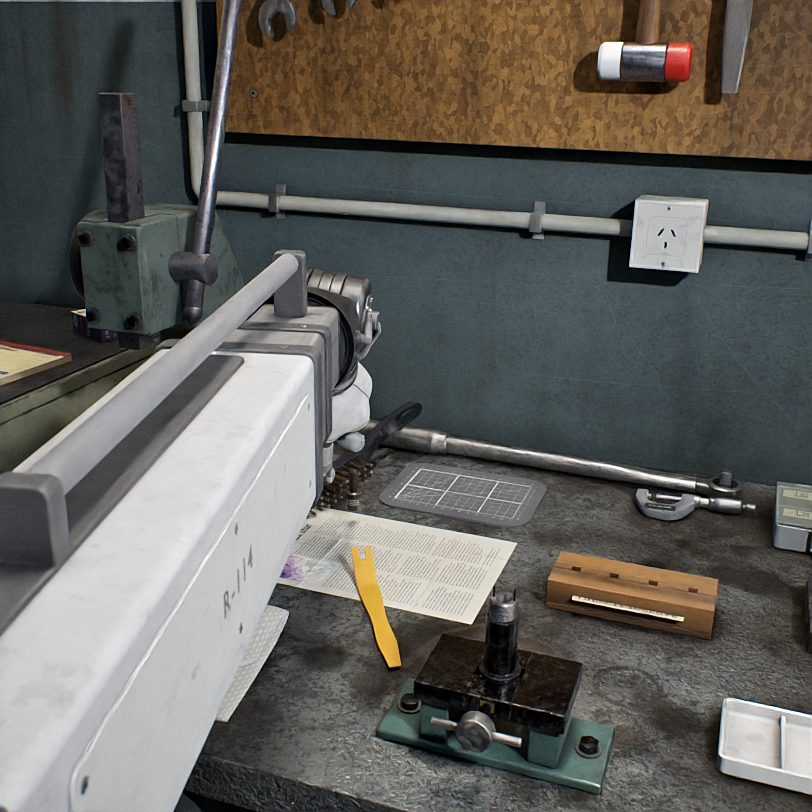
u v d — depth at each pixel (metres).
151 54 1.307
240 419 0.448
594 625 0.883
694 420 1.207
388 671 0.811
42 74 1.374
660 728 0.748
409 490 1.144
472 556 1.000
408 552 1.006
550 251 1.203
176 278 0.960
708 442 1.209
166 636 0.314
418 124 1.172
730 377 1.175
